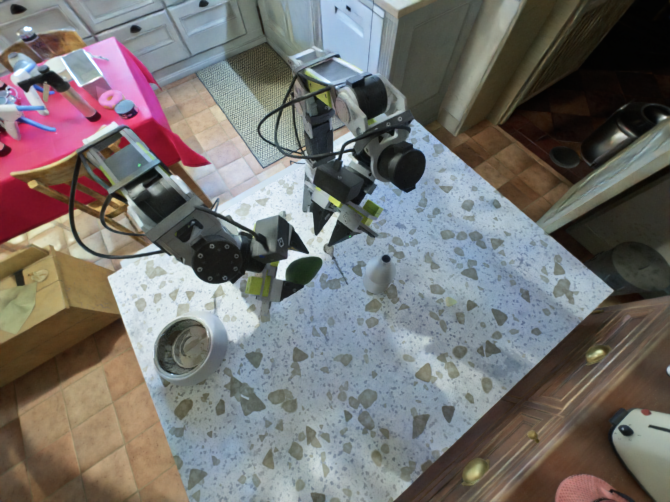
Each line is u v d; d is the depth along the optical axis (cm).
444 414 67.0
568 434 53.4
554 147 194.1
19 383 143.6
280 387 70.6
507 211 89.1
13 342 114.5
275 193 95.1
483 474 60.7
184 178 152.3
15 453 131.1
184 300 80.8
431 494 64.8
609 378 58.1
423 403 68.1
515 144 197.1
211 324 73.1
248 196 95.0
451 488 63.4
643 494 49.5
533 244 84.2
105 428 134.0
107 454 129.7
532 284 79.2
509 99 184.9
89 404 138.5
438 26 136.6
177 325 74.0
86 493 123.9
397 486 61.8
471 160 192.2
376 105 39.6
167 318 78.8
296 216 91.1
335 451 64.8
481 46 152.2
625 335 72.0
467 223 87.9
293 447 65.4
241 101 223.7
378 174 42.9
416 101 177.3
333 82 40.5
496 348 72.6
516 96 181.5
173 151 131.4
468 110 180.0
